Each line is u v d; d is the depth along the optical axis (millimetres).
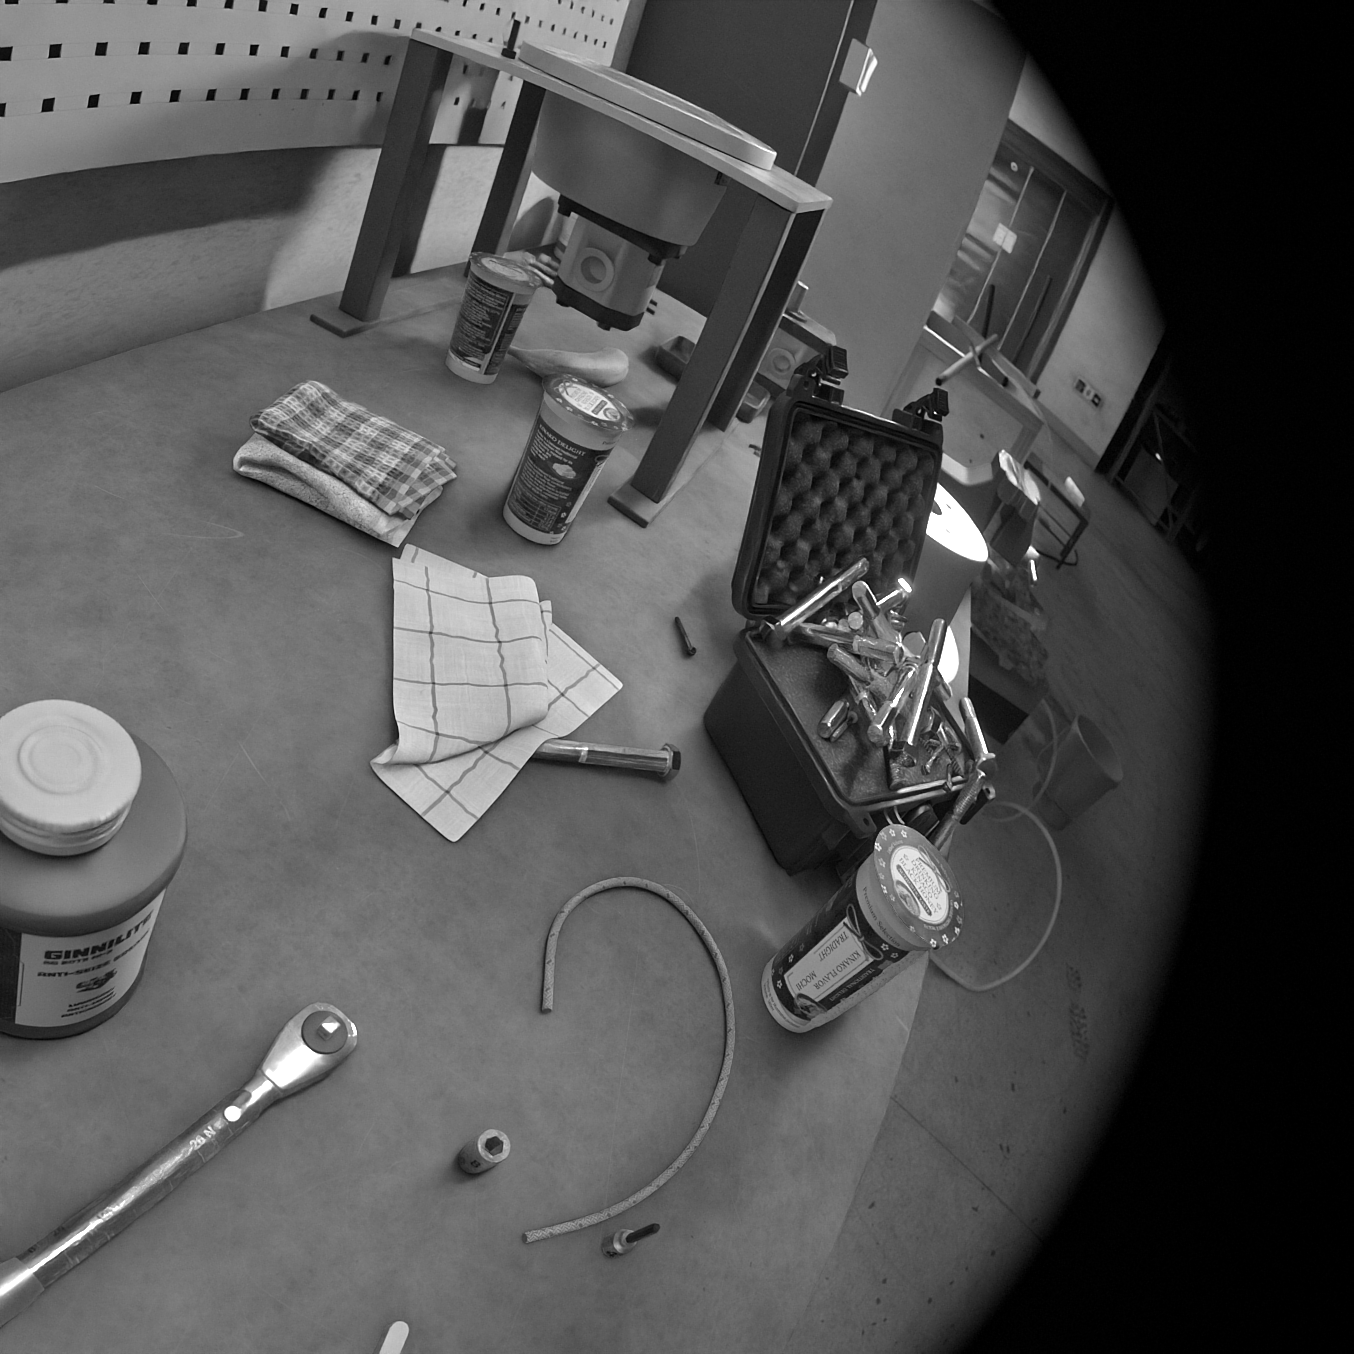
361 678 527
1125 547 4007
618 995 402
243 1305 290
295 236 836
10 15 458
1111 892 1629
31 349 697
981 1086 1211
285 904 419
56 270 661
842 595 519
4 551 556
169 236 720
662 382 934
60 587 542
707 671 584
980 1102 1185
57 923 288
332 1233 314
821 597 482
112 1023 368
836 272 1796
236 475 646
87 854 302
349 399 750
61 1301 284
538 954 415
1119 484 5354
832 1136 347
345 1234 314
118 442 653
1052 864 1677
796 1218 316
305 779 471
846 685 488
